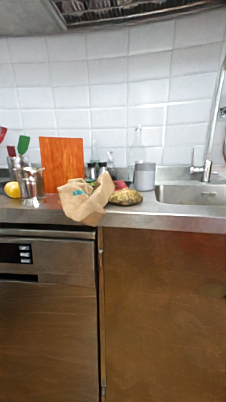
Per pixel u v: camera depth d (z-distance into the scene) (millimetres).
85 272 588
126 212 495
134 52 952
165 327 587
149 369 635
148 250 533
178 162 1040
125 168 1071
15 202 609
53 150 685
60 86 1049
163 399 653
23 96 1093
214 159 1009
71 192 537
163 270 541
